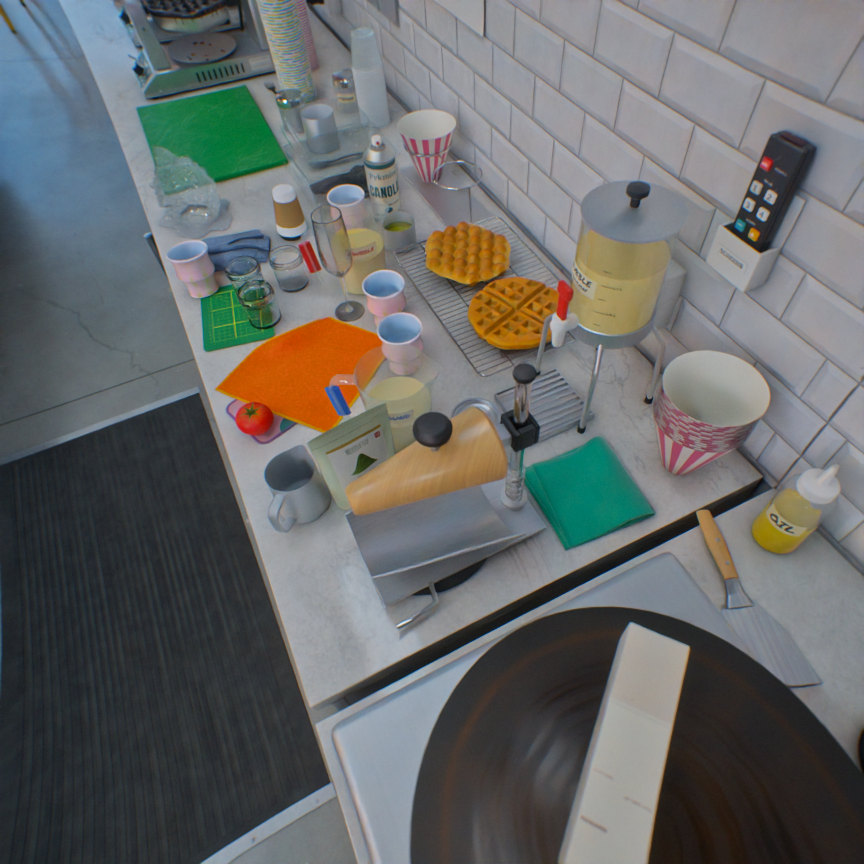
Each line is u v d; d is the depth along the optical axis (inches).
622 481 34.92
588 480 35.31
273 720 62.29
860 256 25.52
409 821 21.91
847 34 23.47
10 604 71.40
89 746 61.95
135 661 66.60
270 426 38.80
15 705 64.87
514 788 21.26
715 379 33.07
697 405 34.29
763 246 28.67
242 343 44.39
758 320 31.70
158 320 99.74
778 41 25.51
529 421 28.53
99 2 82.80
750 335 32.61
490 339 41.41
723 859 20.02
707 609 26.22
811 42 24.49
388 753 23.50
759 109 27.13
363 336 44.22
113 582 72.26
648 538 34.55
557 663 23.66
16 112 142.39
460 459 26.56
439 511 33.63
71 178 126.74
